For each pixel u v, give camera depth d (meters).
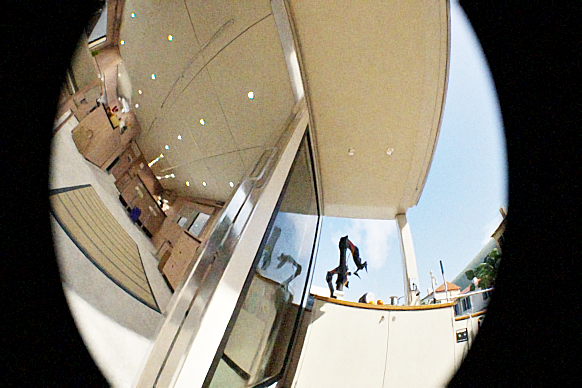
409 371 0.340
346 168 1.613
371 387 0.412
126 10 0.830
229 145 1.968
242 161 2.058
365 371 0.507
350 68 0.996
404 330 0.546
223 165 2.314
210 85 1.472
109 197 1.642
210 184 2.937
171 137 2.570
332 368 0.615
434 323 0.424
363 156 1.424
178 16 0.964
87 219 0.485
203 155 2.404
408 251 1.216
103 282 0.347
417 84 0.741
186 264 1.662
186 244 1.961
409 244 1.258
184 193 4.281
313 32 0.938
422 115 0.853
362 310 0.812
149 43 1.264
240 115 1.590
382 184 1.489
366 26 0.721
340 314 0.867
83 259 0.258
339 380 0.538
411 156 1.116
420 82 0.714
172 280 1.514
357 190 1.716
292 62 1.010
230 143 1.936
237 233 0.455
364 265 1.043
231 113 1.620
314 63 1.106
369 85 0.998
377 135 1.217
